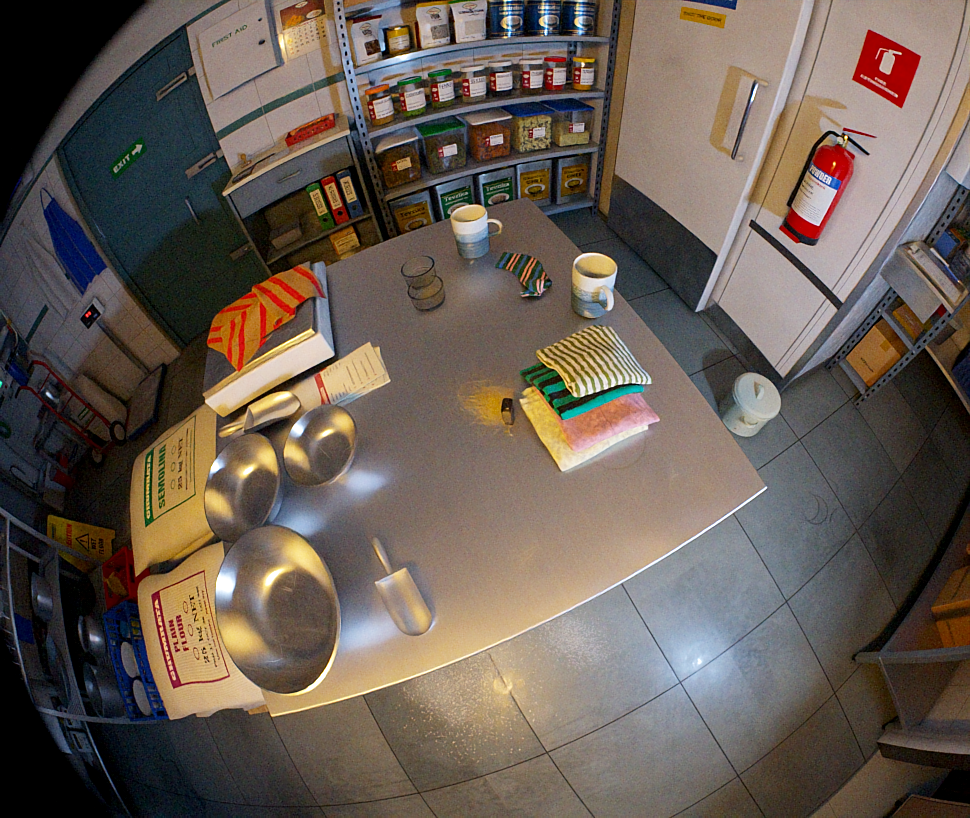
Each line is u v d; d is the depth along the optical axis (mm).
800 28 538
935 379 1909
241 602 418
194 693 431
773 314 1514
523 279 794
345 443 599
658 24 957
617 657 1178
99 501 1143
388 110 1216
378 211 1970
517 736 1022
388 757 923
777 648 1177
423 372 677
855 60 503
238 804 567
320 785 789
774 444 1595
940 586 1058
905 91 436
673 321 1903
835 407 1714
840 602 1250
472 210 783
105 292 921
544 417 623
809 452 1583
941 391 1861
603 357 643
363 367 672
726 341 1863
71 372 915
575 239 2200
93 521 1062
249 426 586
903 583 1265
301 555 483
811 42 579
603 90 1550
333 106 1225
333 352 669
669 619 1245
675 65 1075
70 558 624
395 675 437
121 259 933
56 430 915
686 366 1769
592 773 957
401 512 555
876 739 894
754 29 668
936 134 447
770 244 1338
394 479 579
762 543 1382
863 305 1219
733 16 680
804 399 1723
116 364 1291
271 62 721
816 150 803
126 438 1314
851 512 1444
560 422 602
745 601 1273
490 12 974
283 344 577
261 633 418
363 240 2015
